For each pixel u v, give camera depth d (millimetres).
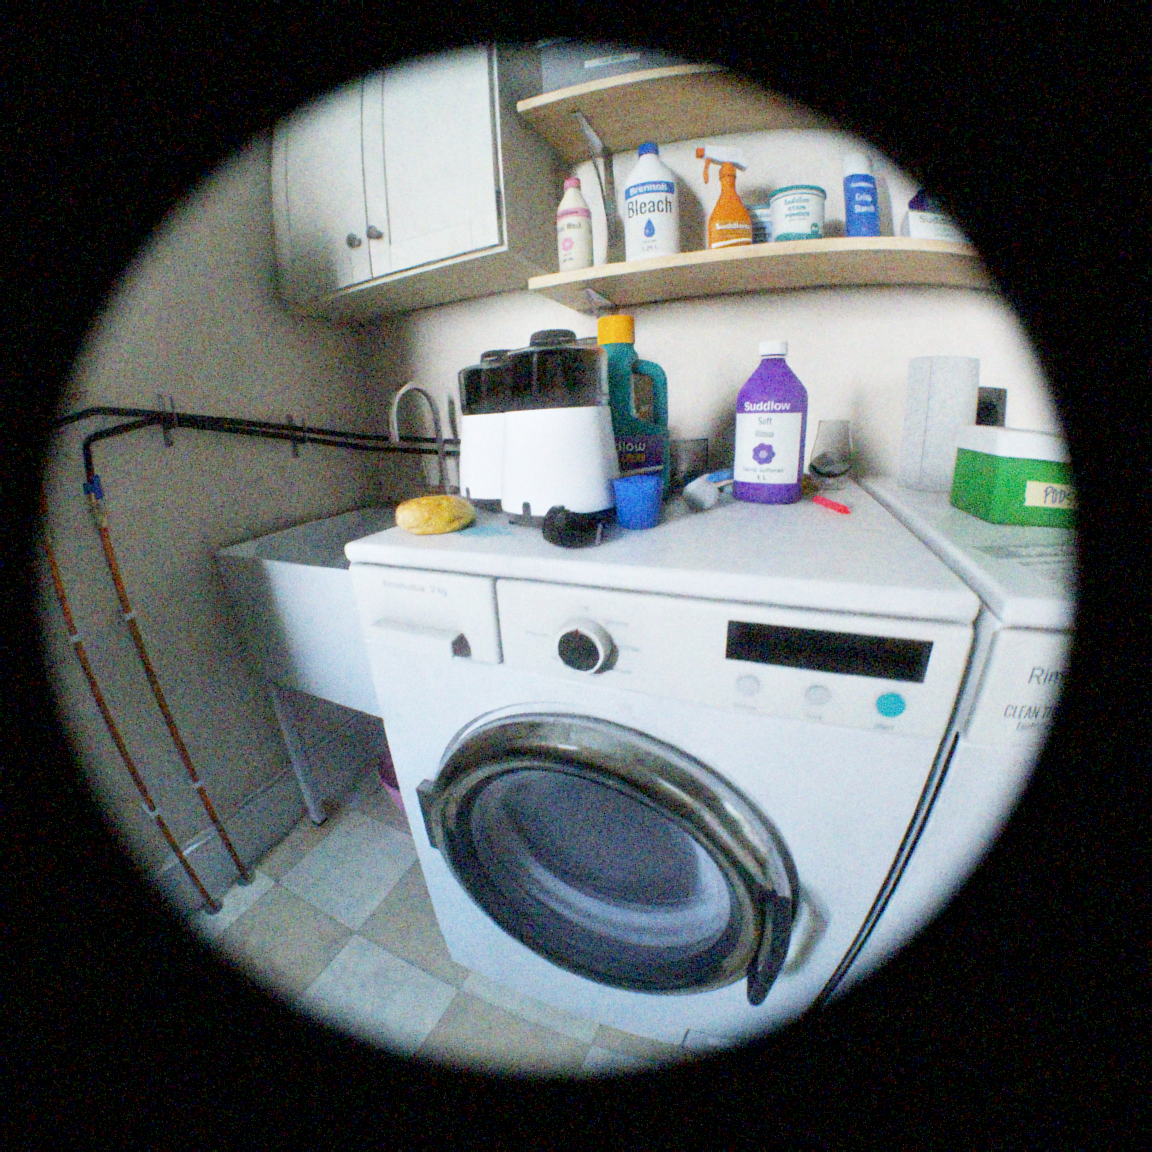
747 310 969
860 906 449
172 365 918
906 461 746
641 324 1071
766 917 445
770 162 849
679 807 445
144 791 855
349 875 1124
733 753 457
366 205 943
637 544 511
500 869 706
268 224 1067
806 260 722
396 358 1379
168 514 950
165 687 960
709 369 1042
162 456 925
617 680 480
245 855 1127
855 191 713
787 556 442
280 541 1168
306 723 1340
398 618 589
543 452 555
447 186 860
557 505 526
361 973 872
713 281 871
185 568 996
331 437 1356
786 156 831
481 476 711
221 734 1091
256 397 1121
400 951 929
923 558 411
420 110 825
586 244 876
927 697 357
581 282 858
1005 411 792
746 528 550
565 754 486
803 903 479
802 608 391
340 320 1334
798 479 655
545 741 498
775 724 429
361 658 884
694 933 592
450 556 526
